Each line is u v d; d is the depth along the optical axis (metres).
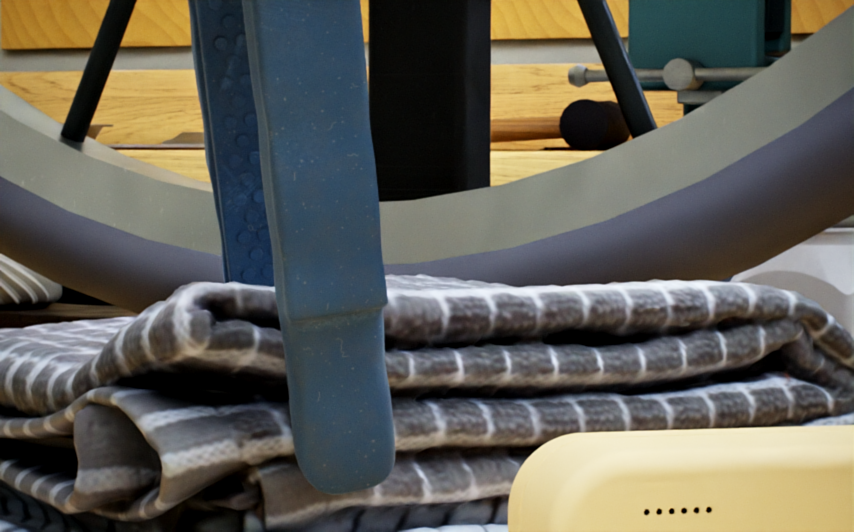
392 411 0.428
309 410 0.401
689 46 1.807
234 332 0.412
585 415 0.450
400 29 0.734
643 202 0.634
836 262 0.727
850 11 0.608
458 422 0.433
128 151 2.096
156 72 2.800
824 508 0.306
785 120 0.615
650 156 0.634
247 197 0.461
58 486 0.447
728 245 0.623
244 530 0.422
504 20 2.625
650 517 0.301
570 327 0.453
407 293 0.437
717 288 0.473
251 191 0.461
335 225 0.386
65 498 0.440
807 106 0.612
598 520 0.299
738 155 0.621
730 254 0.625
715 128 0.625
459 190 0.728
